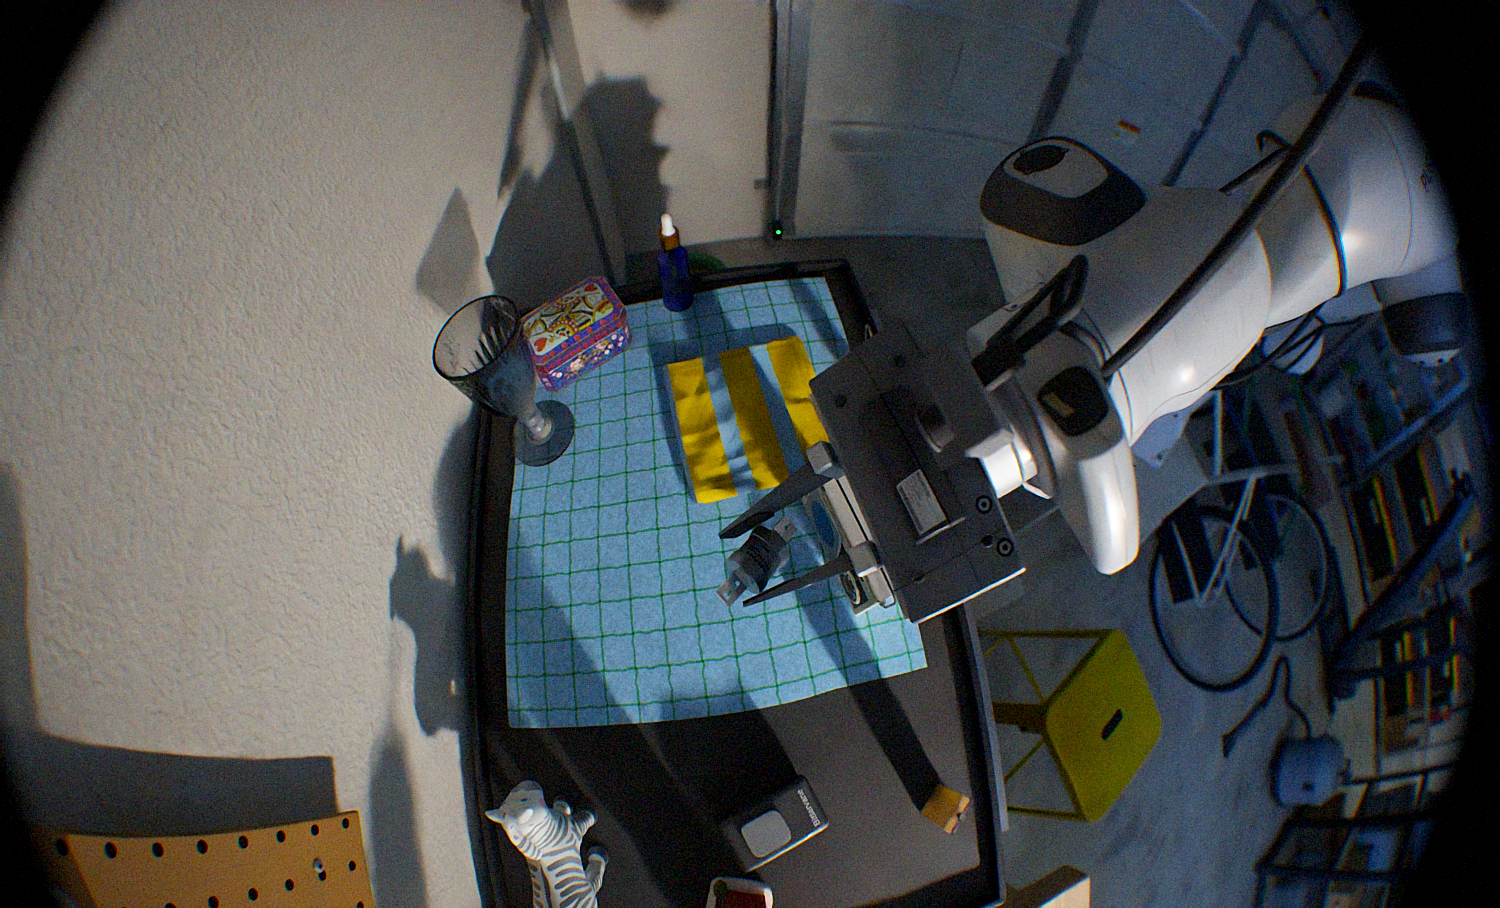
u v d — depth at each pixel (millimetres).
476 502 399
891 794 307
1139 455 542
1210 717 1010
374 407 280
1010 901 320
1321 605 611
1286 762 720
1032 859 954
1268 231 102
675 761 324
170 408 97
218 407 131
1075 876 302
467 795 309
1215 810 846
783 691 340
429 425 361
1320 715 800
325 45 147
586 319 418
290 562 182
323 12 128
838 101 1299
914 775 311
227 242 121
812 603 365
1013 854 972
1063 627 1229
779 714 336
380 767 218
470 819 301
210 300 117
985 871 271
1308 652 970
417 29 257
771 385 438
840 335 466
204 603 113
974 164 1535
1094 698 579
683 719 337
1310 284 84
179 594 98
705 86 1229
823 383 229
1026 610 1261
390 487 295
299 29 114
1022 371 146
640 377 452
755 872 288
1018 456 169
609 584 375
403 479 314
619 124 1309
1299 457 502
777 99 1226
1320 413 1476
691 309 484
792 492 247
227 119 91
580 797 312
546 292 743
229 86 81
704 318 479
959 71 1141
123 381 66
